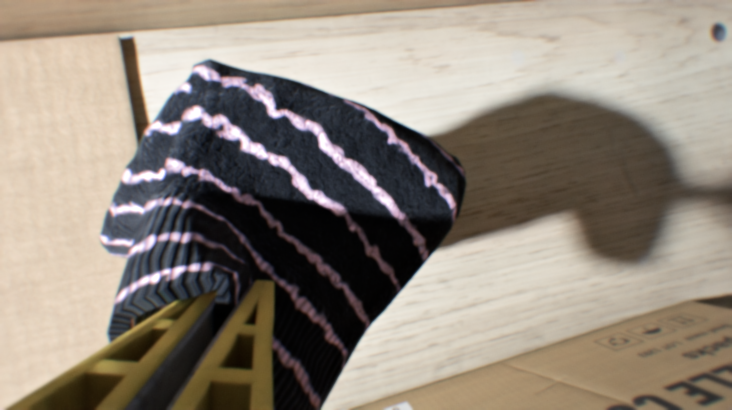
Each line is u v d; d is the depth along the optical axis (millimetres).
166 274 88
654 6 310
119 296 89
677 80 313
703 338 254
